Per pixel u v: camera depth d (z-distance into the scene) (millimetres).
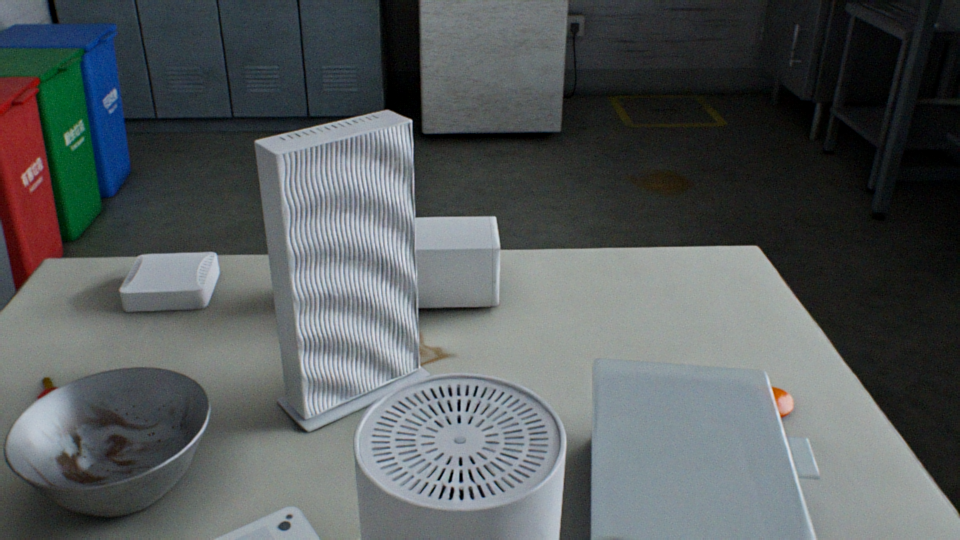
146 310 849
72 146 2579
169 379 662
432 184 3036
